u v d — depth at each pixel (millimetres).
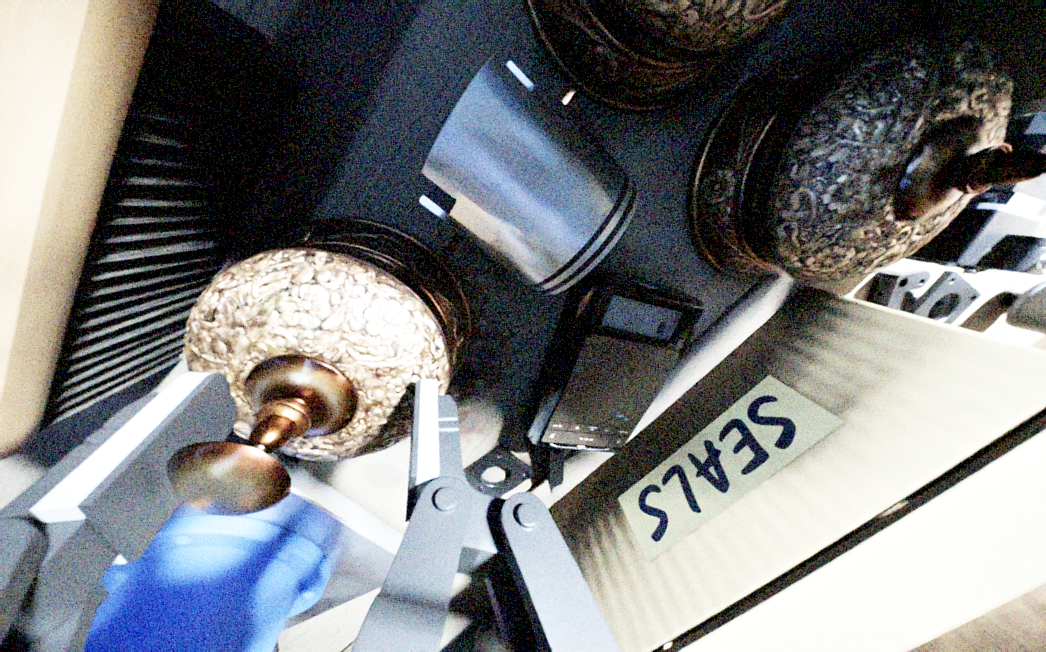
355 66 102
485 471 204
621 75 102
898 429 115
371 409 95
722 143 123
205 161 89
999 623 207
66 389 92
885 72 84
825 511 118
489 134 71
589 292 131
